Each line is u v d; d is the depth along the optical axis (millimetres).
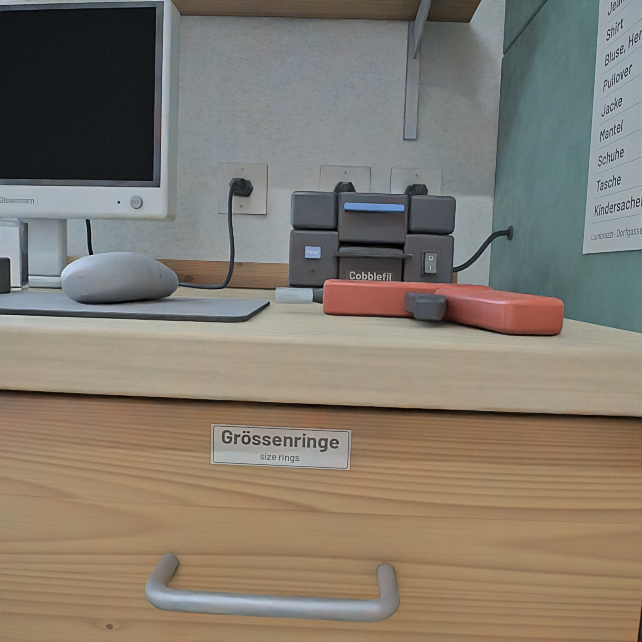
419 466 280
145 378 260
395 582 271
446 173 889
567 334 316
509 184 781
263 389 259
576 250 555
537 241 664
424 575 285
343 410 279
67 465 285
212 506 285
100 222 912
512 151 772
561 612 285
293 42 875
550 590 284
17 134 690
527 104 715
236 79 883
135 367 259
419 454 279
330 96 882
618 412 255
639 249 437
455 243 899
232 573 288
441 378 256
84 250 917
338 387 258
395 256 519
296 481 282
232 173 888
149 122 675
